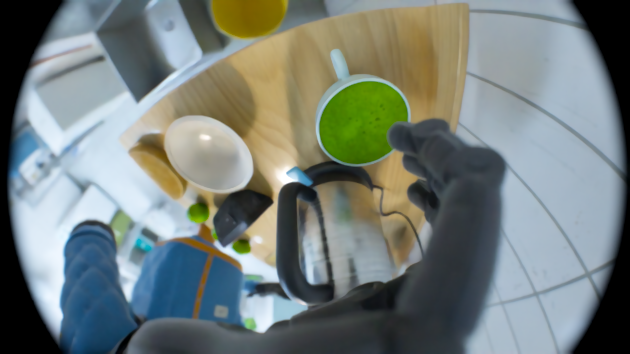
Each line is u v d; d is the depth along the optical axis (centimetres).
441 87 17.0
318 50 16.7
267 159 27.0
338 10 47.9
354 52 17.0
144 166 21.4
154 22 50.7
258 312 361.1
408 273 7.7
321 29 15.0
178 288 36.8
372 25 14.7
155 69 69.3
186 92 17.8
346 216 21.7
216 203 33.7
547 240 7.0
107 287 7.2
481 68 11.1
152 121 19.3
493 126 12.3
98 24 26.4
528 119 7.9
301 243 22.8
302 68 18.1
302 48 16.4
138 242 175.5
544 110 6.2
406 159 8.5
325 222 21.7
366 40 16.0
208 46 58.7
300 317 6.4
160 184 24.6
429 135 5.4
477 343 14.6
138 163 20.8
